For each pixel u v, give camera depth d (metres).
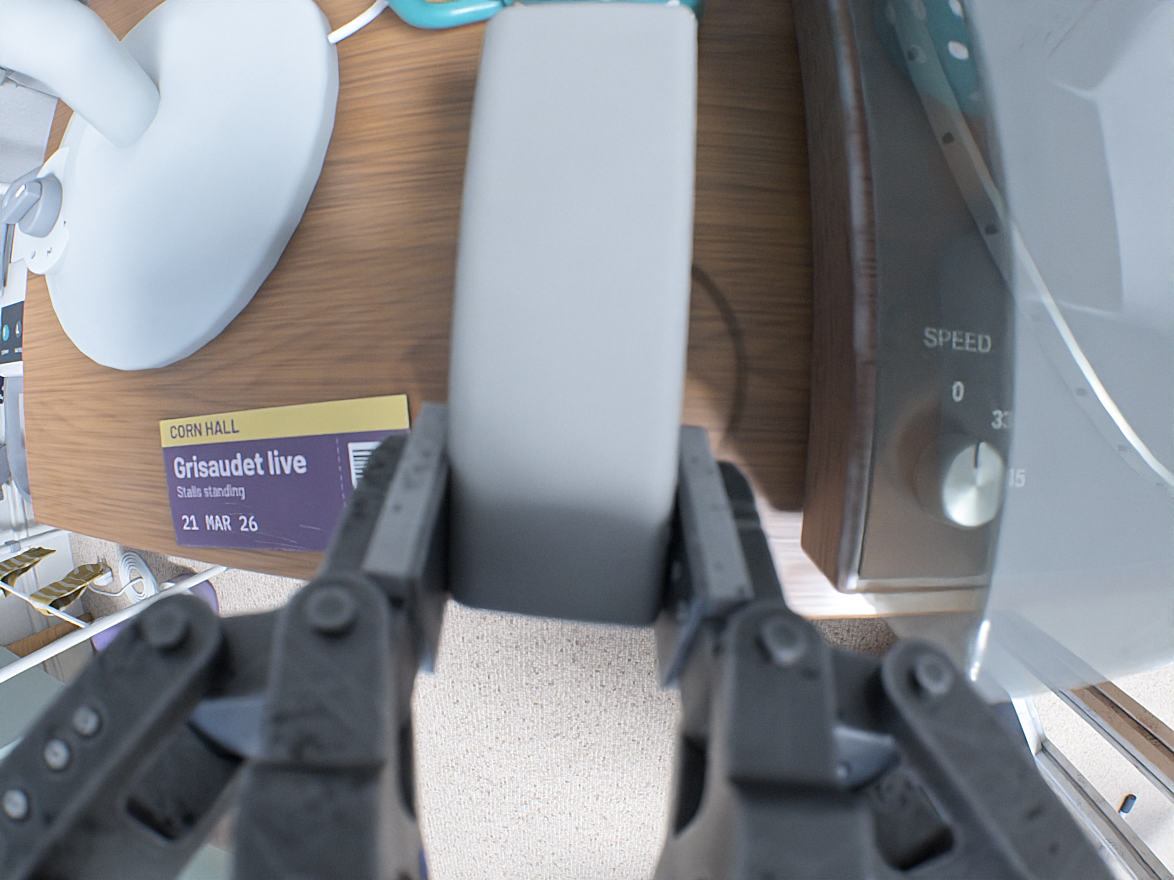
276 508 0.223
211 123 0.175
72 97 0.122
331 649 0.050
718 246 0.192
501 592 0.077
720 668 0.057
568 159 0.069
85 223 0.181
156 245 0.185
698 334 0.196
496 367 0.073
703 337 0.196
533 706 0.899
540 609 0.076
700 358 0.197
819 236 0.163
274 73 0.179
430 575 0.067
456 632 0.896
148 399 0.227
